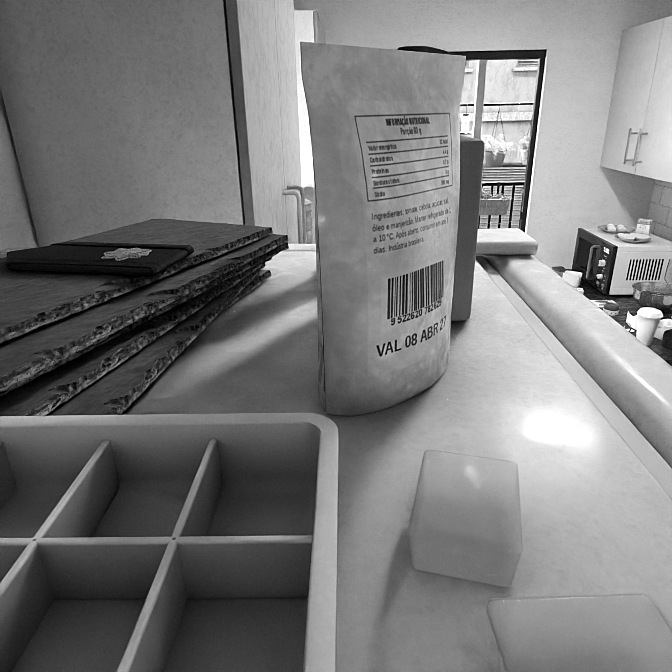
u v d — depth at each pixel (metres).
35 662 0.150
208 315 0.368
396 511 0.207
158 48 0.674
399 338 0.268
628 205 3.073
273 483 0.216
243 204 0.750
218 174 0.733
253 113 0.756
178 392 0.299
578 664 0.149
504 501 0.212
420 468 0.232
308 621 0.126
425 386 0.294
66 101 0.701
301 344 0.357
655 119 2.434
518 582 0.175
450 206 0.277
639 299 2.524
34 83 0.694
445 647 0.155
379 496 0.216
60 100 0.701
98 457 0.200
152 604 0.139
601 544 0.190
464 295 0.378
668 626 0.160
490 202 4.623
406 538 0.194
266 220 0.861
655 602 0.167
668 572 0.178
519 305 0.453
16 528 0.198
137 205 0.752
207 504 0.193
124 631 0.158
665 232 2.915
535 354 0.336
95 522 0.196
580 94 2.853
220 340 0.366
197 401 0.289
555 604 0.167
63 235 0.772
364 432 0.258
